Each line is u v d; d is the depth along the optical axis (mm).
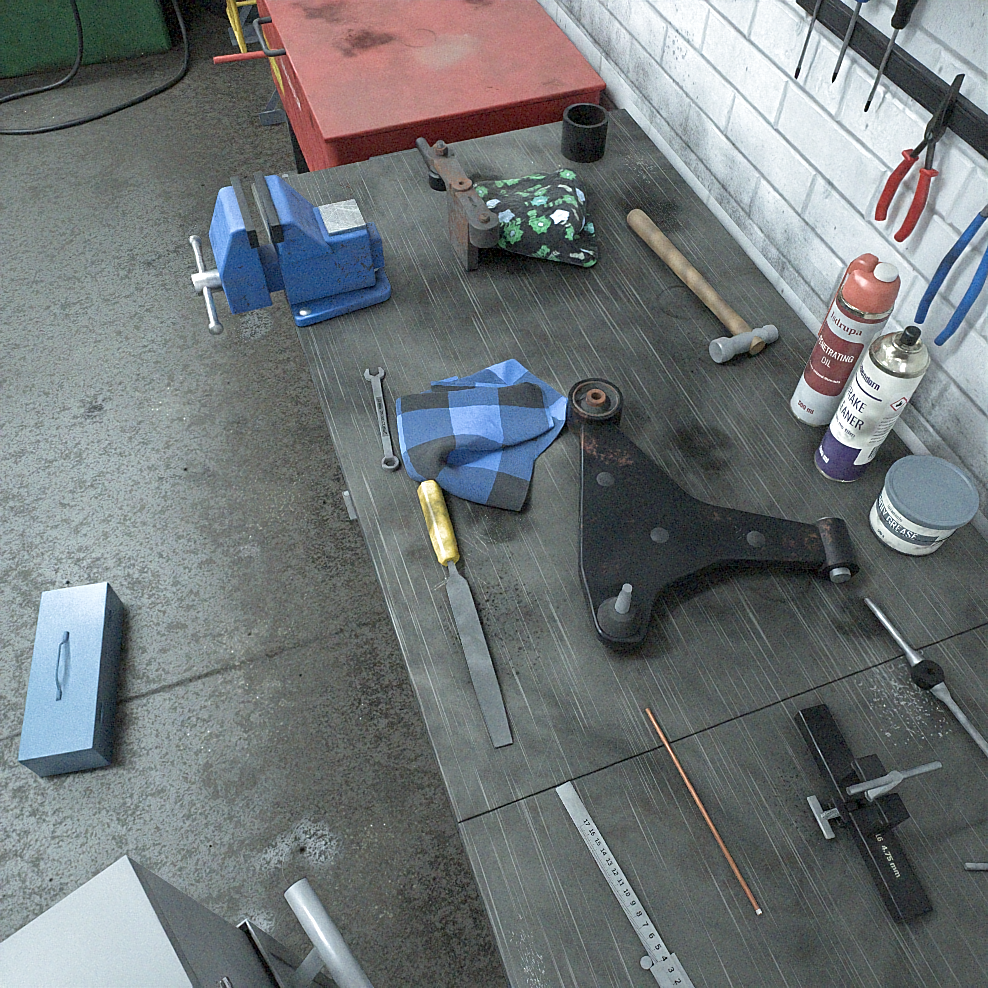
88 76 3294
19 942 564
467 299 1250
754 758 849
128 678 1825
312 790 1687
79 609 1807
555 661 911
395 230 1346
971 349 984
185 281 2587
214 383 2337
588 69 1615
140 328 2465
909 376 898
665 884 780
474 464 1047
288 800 1675
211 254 2663
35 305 2521
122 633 1888
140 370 2365
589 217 1357
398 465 1064
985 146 876
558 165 1452
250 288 1159
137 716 1776
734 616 943
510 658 912
